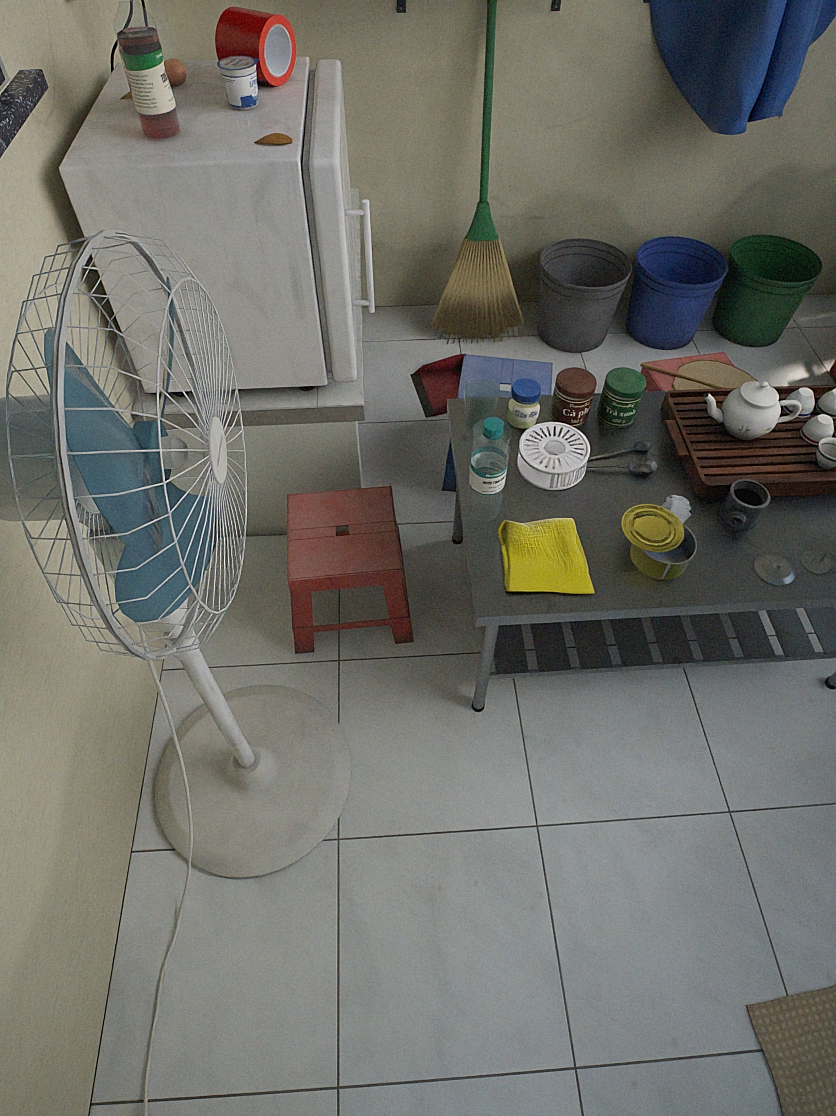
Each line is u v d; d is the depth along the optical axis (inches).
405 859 53.23
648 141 81.23
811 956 49.24
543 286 86.37
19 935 37.23
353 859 53.20
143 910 50.92
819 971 48.67
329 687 61.90
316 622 65.95
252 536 72.14
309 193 45.63
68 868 43.25
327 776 55.76
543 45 72.70
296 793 54.72
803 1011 47.04
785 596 46.80
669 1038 46.32
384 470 77.88
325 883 52.16
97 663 49.28
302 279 50.06
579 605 46.30
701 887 52.06
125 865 52.22
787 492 51.71
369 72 73.72
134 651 24.11
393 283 94.10
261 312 52.00
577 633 58.02
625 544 49.41
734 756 58.21
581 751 58.46
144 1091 44.12
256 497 67.30
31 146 42.81
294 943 49.71
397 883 52.19
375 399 85.05
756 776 57.18
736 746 58.74
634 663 56.35
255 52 47.70
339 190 45.26
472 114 77.74
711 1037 46.35
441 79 74.71
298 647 63.20
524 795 56.23
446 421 82.73
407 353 90.50
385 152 80.43
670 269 92.06
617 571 47.99
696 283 91.31
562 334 88.67
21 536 39.81
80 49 50.72
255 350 54.69
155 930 50.13
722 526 50.45
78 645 46.42
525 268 93.56
